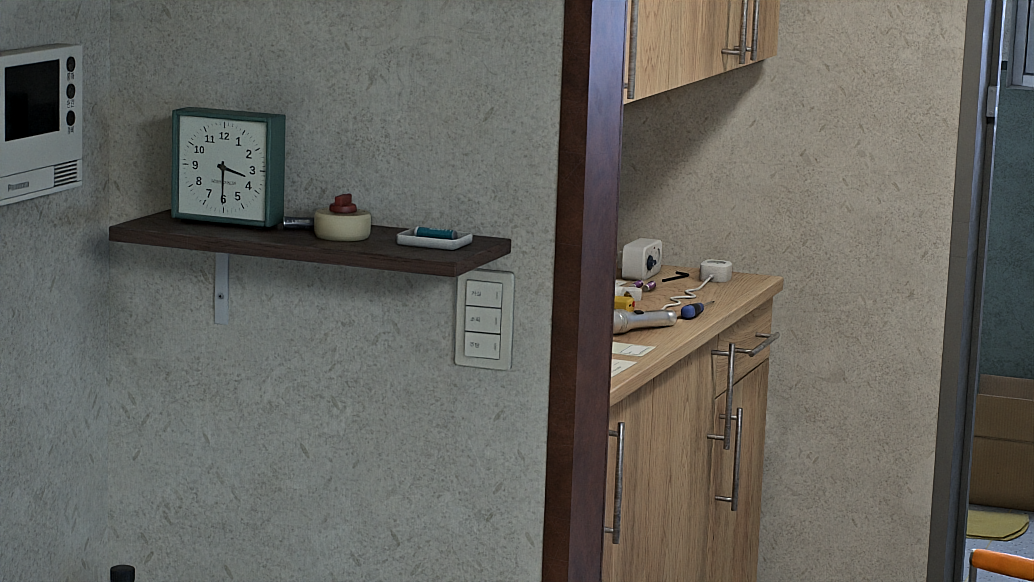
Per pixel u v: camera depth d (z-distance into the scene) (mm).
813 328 4979
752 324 4805
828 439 5008
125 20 3033
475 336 2931
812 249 4952
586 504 2987
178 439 3107
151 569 3153
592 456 2991
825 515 5037
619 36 2924
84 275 3044
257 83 2986
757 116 4945
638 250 4805
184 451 3107
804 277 4968
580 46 2828
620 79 2945
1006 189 6801
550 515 2942
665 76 4142
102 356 3108
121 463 3142
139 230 2871
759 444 4961
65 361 3021
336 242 2834
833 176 4912
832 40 4867
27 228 2906
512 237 2905
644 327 4359
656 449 4247
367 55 2930
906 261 4890
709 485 4615
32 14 2869
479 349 2933
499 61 2874
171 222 2926
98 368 3101
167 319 3084
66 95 2894
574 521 2949
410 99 2920
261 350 3045
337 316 3002
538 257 2898
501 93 2880
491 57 2876
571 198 2863
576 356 2894
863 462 4990
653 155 5034
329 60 2948
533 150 2878
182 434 3104
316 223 2853
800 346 4995
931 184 4847
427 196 2934
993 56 4884
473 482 2976
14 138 2793
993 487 6627
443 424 2977
